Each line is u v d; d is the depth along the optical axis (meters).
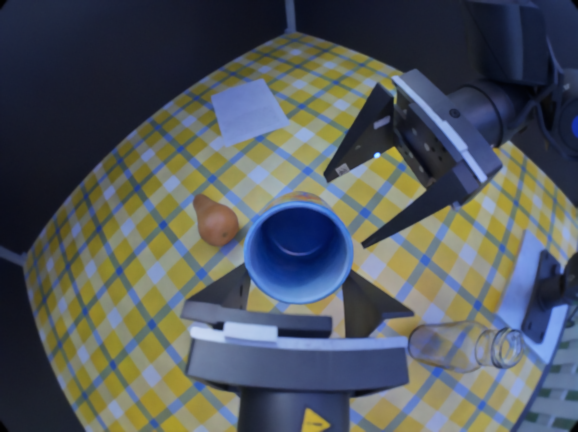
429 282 0.347
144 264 0.400
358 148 0.195
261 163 0.471
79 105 0.394
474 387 0.258
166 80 0.545
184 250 0.406
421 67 0.523
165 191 0.465
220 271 0.386
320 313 0.346
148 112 0.567
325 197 0.428
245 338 0.093
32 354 0.272
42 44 0.228
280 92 0.563
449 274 0.348
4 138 0.261
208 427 0.275
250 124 0.520
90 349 0.330
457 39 0.385
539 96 0.096
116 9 0.310
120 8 0.315
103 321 0.355
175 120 0.559
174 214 0.439
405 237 0.384
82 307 0.368
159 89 0.547
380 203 0.414
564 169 0.344
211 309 0.106
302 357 0.092
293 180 0.448
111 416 0.271
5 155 0.280
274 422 0.075
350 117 0.508
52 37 0.238
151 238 0.422
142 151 0.525
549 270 0.291
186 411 0.287
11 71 0.200
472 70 0.415
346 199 0.423
